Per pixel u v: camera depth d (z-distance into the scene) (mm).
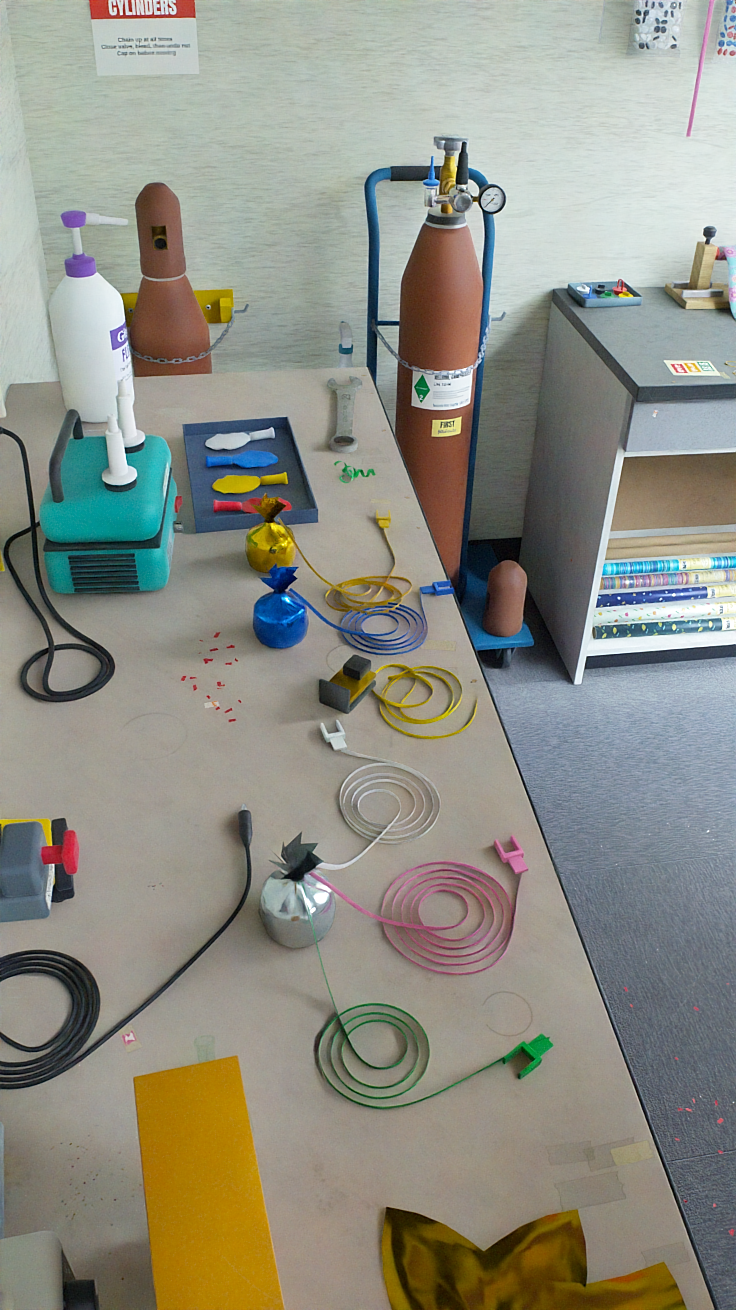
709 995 1873
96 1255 674
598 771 2335
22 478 1517
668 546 2845
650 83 2229
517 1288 661
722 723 2473
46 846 656
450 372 2208
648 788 2295
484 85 2184
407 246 2378
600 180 2347
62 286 1551
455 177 2029
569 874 2096
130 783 1026
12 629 1223
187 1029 812
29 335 2023
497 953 876
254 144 2190
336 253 2364
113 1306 649
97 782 1026
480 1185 719
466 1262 675
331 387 1781
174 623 1240
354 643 1216
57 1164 723
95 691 1132
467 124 2229
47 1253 600
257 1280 485
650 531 2966
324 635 1227
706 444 2174
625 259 2475
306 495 1486
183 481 1518
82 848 958
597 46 2166
